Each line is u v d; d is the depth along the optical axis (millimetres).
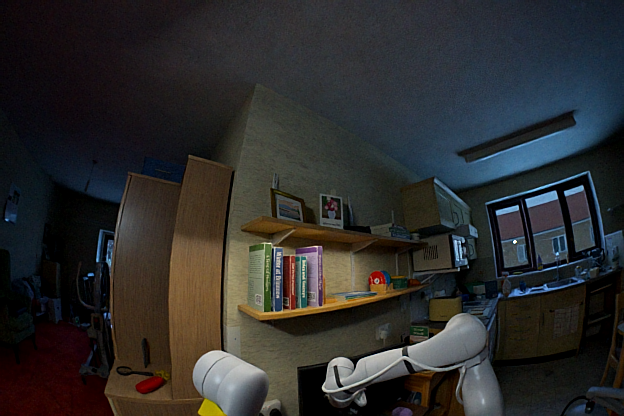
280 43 832
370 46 851
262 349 736
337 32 783
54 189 1792
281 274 689
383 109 1295
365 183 1494
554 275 1532
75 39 339
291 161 1094
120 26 474
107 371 875
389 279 1127
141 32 574
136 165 1796
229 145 1182
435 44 786
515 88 914
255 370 240
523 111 1086
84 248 2447
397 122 1416
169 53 758
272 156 1020
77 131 1037
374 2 623
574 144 1239
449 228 1708
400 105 1247
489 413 196
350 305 827
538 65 671
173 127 1339
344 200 1295
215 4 578
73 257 2213
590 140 1056
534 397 630
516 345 1354
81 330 1471
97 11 297
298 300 729
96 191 2355
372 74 1023
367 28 755
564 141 1258
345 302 848
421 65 928
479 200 2557
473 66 860
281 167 1041
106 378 816
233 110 1263
